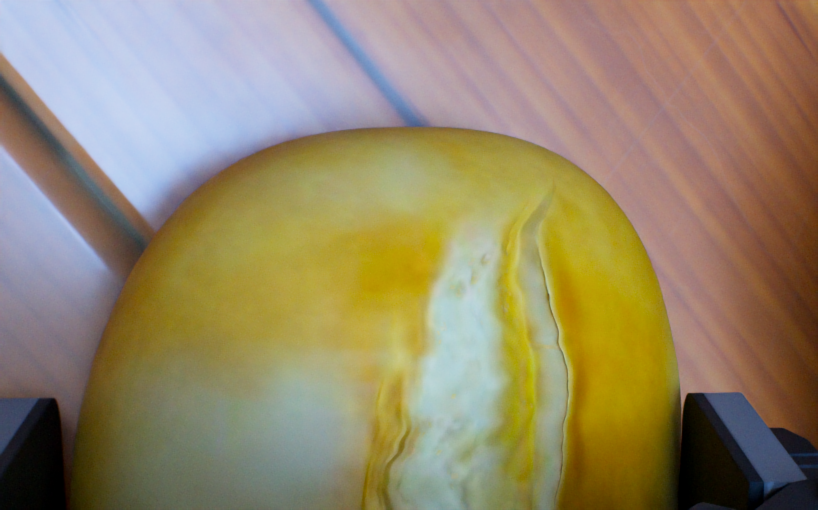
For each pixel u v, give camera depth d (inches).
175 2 8.74
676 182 9.69
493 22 9.25
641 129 9.58
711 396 7.91
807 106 9.87
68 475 8.88
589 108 9.47
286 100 8.97
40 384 8.77
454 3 9.17
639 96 9.55
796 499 6.42
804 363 10.08
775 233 9.91
